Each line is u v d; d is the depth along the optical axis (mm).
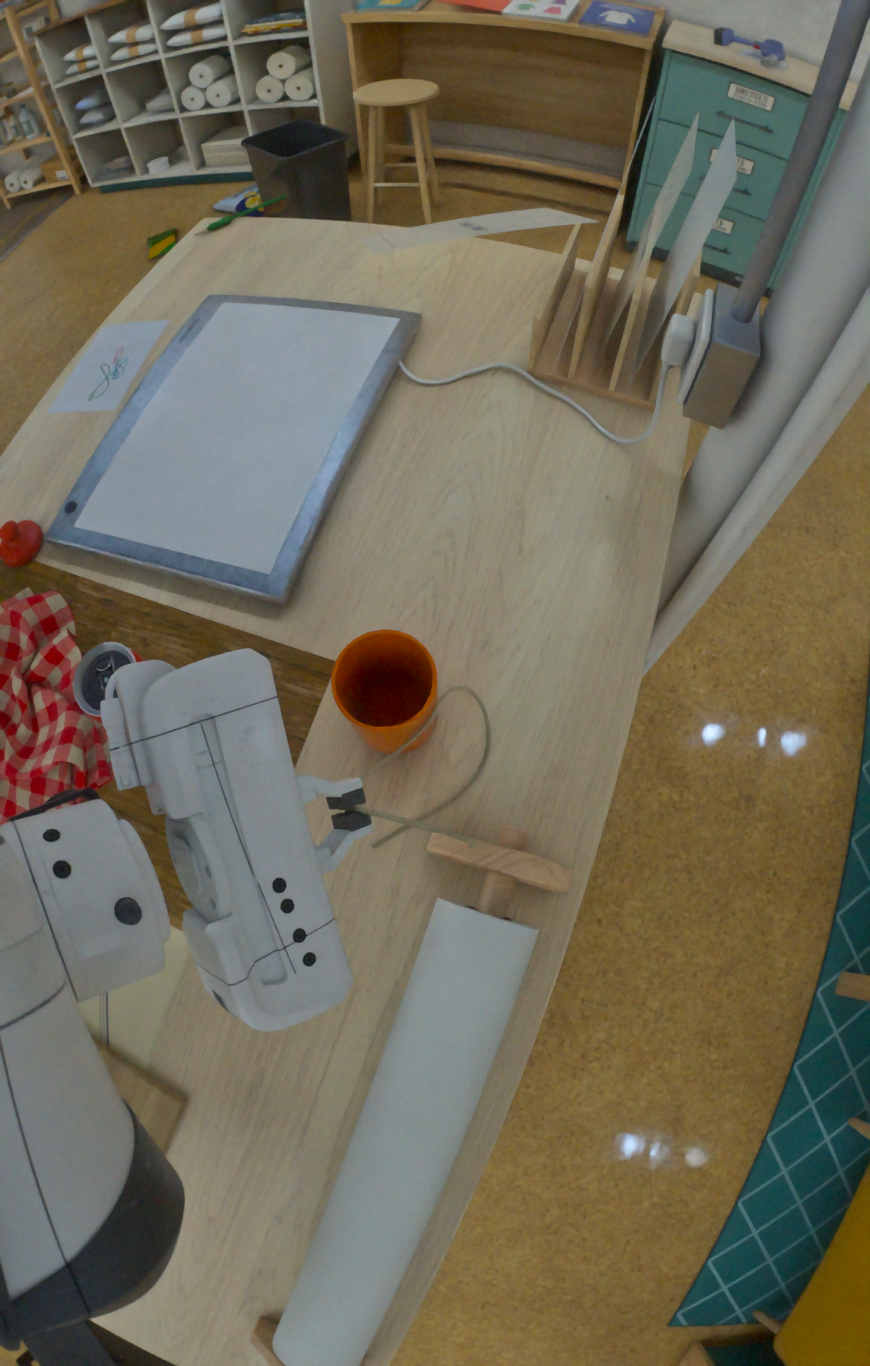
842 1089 1127
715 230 1832
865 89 201
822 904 1302
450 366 678
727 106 1327
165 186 2437
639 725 1460
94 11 1270
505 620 570
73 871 211
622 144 2036
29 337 2021
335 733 535
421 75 1925
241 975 263
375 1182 330
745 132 1394
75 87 1811
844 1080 1135
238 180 2381
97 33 1430
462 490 617
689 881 1335
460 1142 360
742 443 520
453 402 658
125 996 453
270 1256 369
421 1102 351
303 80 1777
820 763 1421
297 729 535
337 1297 289
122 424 635
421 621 569
